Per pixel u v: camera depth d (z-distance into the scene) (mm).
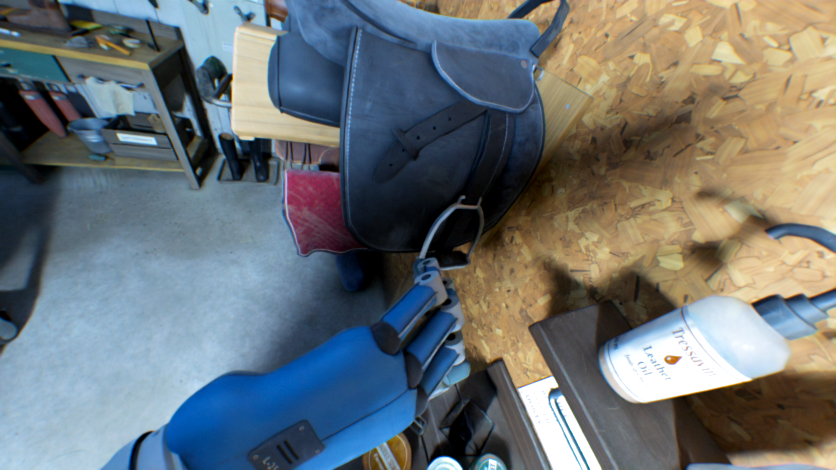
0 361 836
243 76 241
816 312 146
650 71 312
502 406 591
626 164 350
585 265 417
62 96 1279
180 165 1592
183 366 1052
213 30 1364
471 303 742
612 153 368
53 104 1388
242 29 243
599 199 391
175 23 1343
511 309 588
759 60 222
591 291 408
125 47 1136
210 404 135
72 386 874
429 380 212
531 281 531
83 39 1013
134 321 1088
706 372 187
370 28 211
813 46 191
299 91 214
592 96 390
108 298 1105
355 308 1542
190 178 1634
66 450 768
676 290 300
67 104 1313
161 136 1459
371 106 234
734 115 243
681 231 294
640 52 321
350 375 157
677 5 278
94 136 1358
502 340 619
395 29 223
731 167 249
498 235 625
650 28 307
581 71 403
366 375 161
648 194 326
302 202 1028
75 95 1415
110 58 1036
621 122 352
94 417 846
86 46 1020
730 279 253
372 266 1799
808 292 203
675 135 294
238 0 1302
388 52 226
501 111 308
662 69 300
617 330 330
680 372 201
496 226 607
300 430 149
